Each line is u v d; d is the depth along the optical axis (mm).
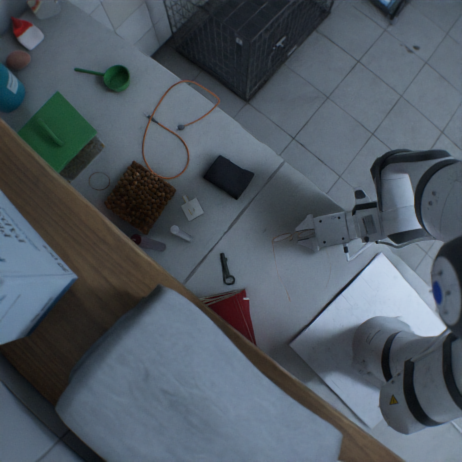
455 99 1902
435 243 1836
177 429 339
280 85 1900
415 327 906
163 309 382
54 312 465
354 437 452
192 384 337
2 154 482
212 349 373
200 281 926
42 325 463
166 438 339
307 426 366
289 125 1882
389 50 1922
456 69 1918
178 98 963
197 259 930
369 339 834
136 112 960
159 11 1667
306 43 1921
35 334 462
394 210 677
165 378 338
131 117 959
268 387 380
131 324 353
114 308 466
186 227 936
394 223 681
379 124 1885
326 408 456
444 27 1941
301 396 457
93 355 344
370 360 809
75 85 967
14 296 338
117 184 944
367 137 1879
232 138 954
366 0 1949
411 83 1907
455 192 389
